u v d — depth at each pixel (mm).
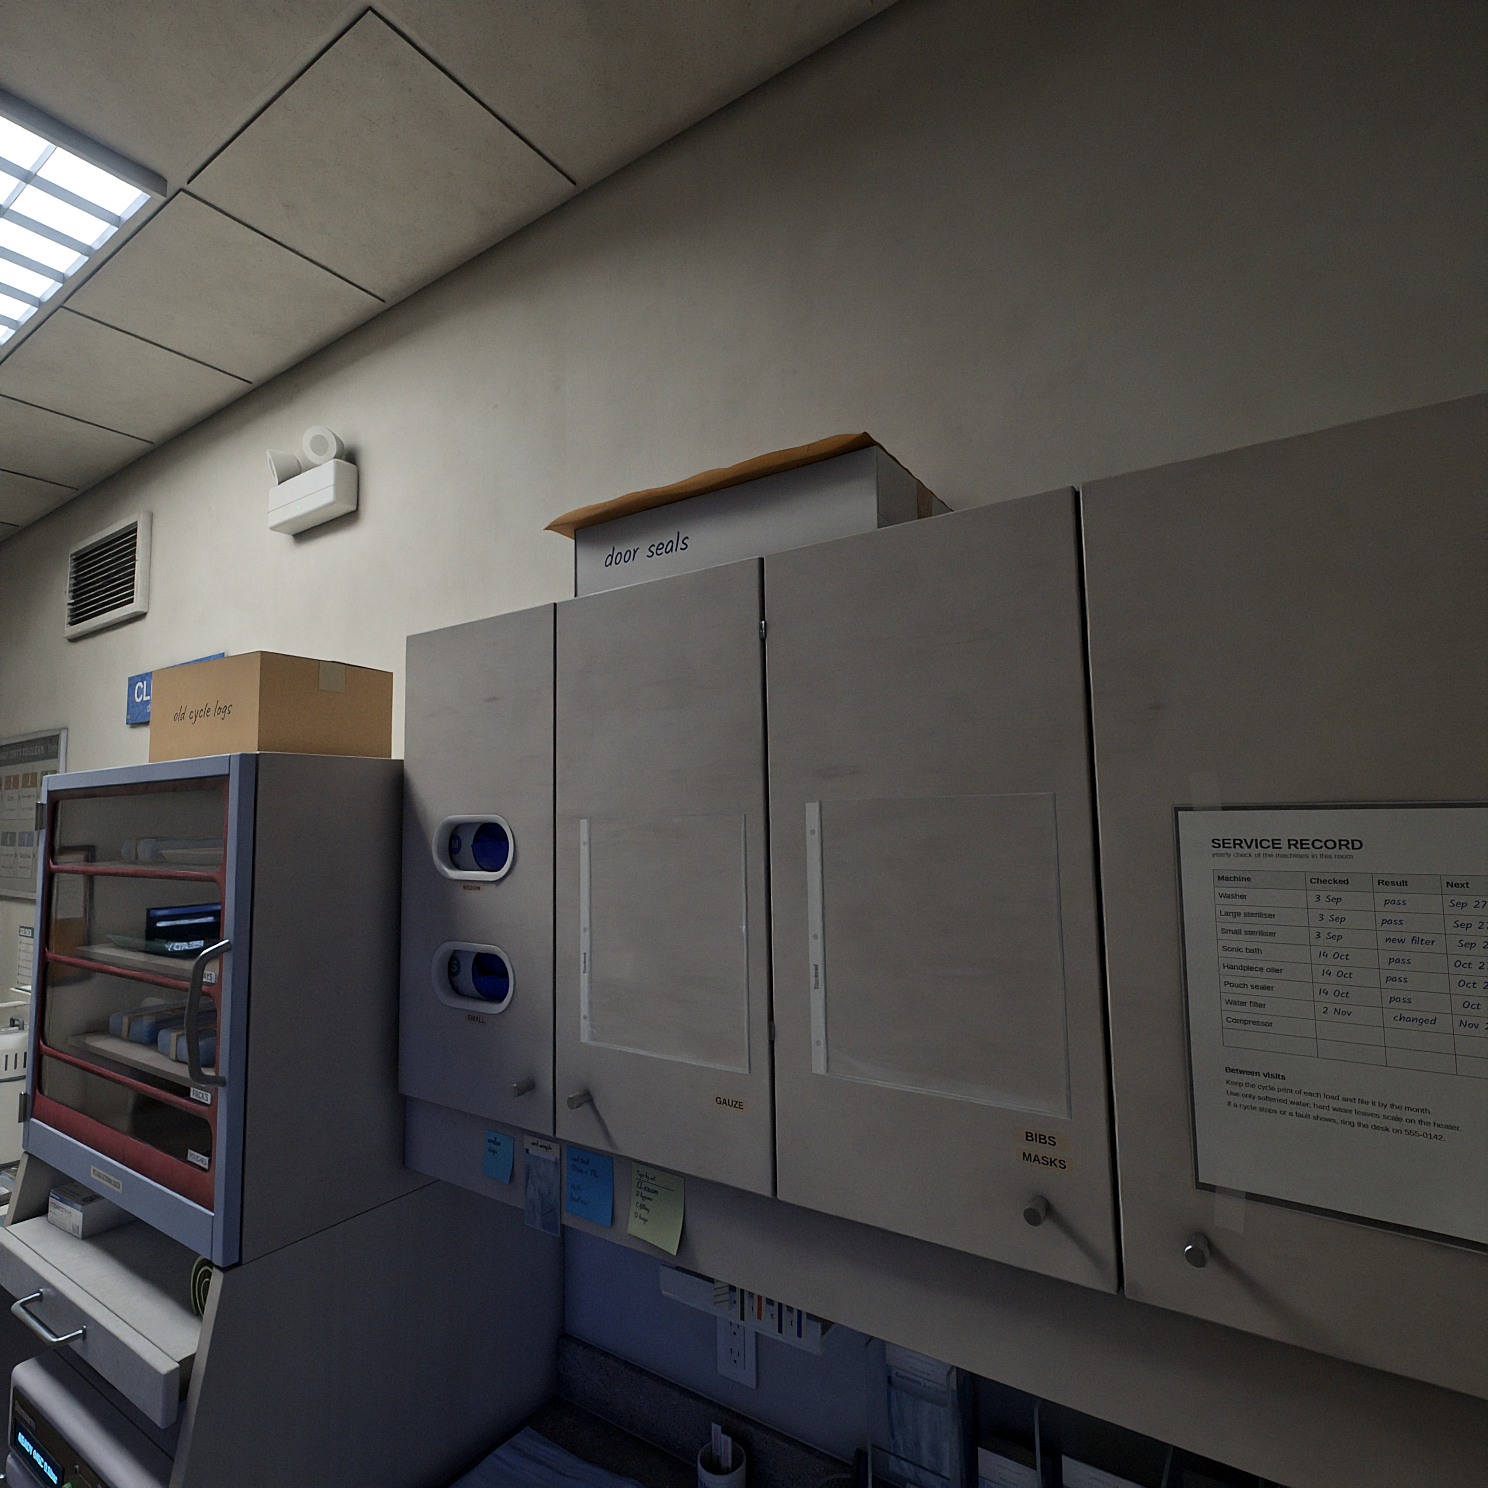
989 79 1132
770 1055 842
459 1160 1124
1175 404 976
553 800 1039
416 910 1179
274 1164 1045
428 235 1677
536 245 1642
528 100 1368
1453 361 836
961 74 1156
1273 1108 601
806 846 832
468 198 1580
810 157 1289
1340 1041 582
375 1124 1159
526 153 1476
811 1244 823
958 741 751
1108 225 1032
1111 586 686
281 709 1352
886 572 802
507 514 1640
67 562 2900
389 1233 1166
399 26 1244
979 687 743
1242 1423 617
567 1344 1388
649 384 1449
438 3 1203
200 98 1352
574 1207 998
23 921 3004
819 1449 1141
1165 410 982
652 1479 1209
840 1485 1103
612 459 1488
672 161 1452
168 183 1539
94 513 2868
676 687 939
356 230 1660
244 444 2280
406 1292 1182
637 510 1034
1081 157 1056
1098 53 1052
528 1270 1363
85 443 2553
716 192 1391
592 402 1525
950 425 1132
